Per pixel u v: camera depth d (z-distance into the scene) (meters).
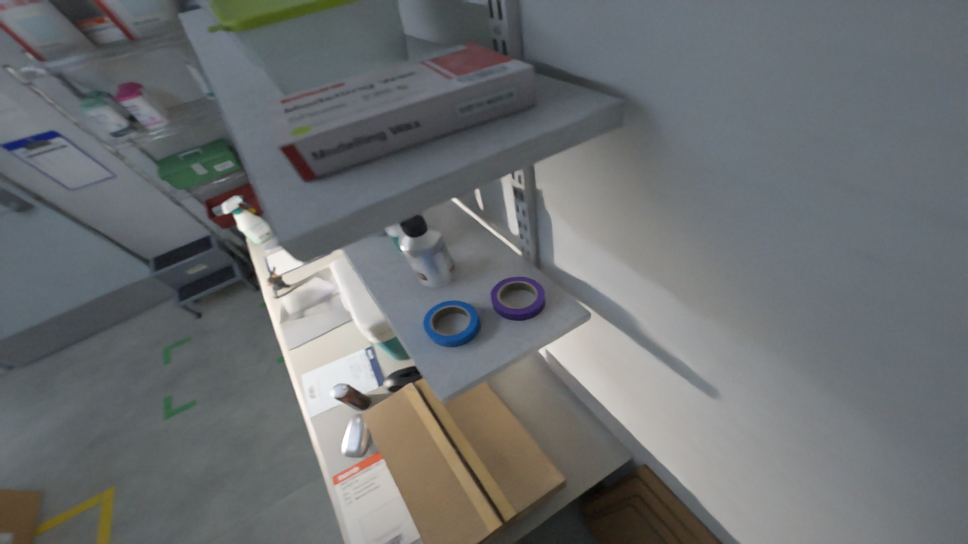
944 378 0.195
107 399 2.087
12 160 1.832
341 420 0.932
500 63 0.238
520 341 0.472
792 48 0.164
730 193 0.230
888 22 0.138
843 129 0.166
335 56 0.420
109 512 1.659
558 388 0.906
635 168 0.284
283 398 1.920
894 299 0.191
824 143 0.174
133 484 1.729
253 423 1.847
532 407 0.883
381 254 0.630
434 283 0.546
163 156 2.114
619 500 0.951
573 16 0.247
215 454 1.765
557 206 0.420
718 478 0.499
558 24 0.262
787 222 0.211
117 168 2.049
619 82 0.249
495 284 0.545
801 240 0.211
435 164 0.214
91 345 2.406
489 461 0.676
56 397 2.154
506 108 0.241
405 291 0.563
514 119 0.240
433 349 0.483
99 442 1.908
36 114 1.764
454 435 0.716
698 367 0.377
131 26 1.555
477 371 0.452
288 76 0.392
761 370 0.302
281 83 0.377
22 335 2.250
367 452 0.867
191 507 1.618
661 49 0.211
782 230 0.216
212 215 2.254
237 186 2.430
